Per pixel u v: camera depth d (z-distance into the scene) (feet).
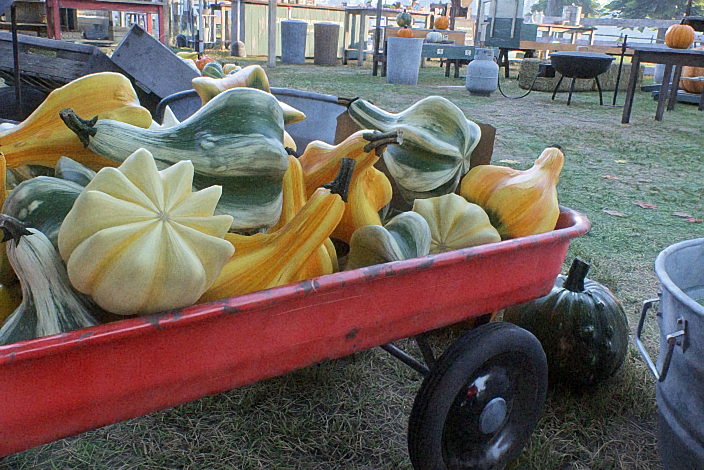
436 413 2.387
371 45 48.573
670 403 2.781
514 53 39.000
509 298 2.485
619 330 3.399
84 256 1.476
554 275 2.602
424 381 2.443
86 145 1.864
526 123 14.685
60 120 1.993
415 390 3.448
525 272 2.469
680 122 16.646
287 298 1.737
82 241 1.510
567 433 3.147
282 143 2.072
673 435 2.813
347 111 2.995
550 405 3.305
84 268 1.497
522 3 28.090
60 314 1.602
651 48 15.007
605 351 3.328
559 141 12.227
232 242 1.932
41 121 1.991
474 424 2.559
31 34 33.925
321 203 1.843
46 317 1.582
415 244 2.170
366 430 3.046
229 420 3.060
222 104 1.982
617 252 5.961
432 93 20.613
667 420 2.831
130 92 2.109
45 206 1.770
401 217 2.241
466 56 27.040
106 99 2.044
